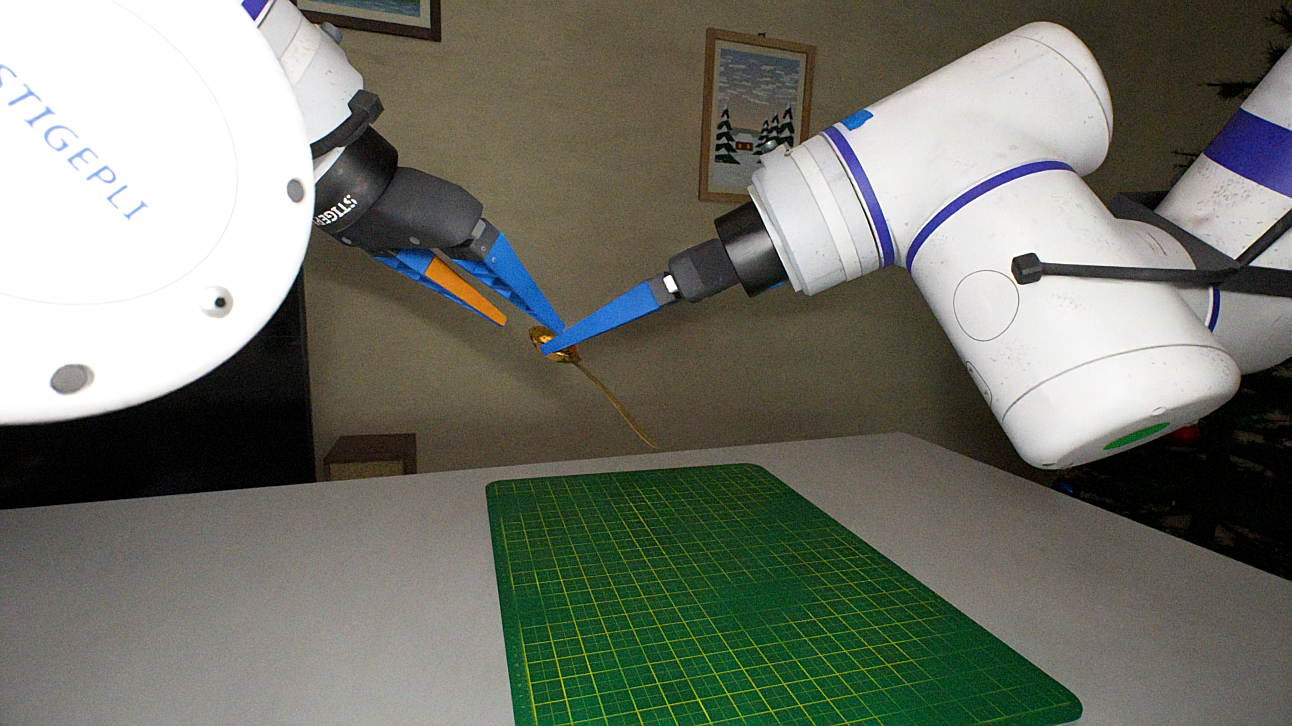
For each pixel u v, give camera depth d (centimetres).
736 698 49.7
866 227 37.8
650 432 171.8
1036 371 30.1
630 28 150.6
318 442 142.9
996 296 31.9
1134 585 70.1
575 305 158.1
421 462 151.7
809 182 38.1
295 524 77.8
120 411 105.0
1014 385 31.2
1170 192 38.6
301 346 112.8
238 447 112.1
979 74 35.8
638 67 152.9
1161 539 82.2
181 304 12.3
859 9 171.0
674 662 53.8
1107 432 28.4
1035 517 87.9
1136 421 27.8
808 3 165.5
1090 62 33.9
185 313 12.3
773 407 184.5
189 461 109.9
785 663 54.2
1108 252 30.1
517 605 61.5
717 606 62.5
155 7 11.3
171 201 11.9
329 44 30.7
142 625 56.8
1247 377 155.2
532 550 72.7
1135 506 161.8
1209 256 31.9
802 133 170.0
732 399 179.1
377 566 68.5
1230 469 140.0
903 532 81.6
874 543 78.2
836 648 56.5
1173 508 134.3
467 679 51.2
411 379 147.5
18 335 10.3
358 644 55.2
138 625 56.7
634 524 80.5
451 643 55.7
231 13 12.5
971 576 70.8
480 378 153.1
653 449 173.1
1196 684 53.8
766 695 50.2
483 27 139.4
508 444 158.5
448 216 31.6
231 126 12.7
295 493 87.2
